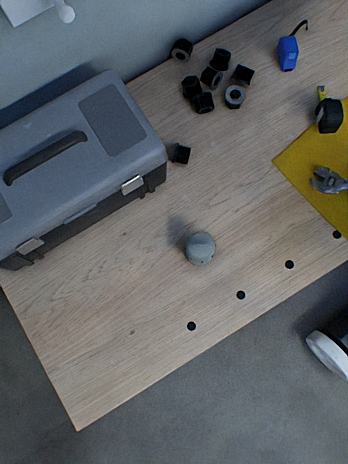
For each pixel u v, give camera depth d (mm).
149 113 1025
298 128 1002
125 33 910
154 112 1025
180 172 991
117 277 947
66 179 808
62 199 800
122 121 825
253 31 1059
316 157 984
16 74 840
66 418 1725
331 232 949
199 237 886
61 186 805
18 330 1804
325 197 965
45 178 810
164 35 988
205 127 1012
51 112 837
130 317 928
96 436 1707
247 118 1012
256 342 1757
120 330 923
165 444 1691
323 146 989
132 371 905
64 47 848
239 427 1693
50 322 932
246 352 1751
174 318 924
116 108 831
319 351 1705
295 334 1758
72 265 956
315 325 1762
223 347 1758
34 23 757
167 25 963
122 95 839
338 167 978
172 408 1717
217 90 1030
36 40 794
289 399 1708
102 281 946
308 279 930
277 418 1695
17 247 818
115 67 992
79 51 881
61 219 828
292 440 1676
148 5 875
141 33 938
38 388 1753
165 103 1028
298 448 1670
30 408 1738
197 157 997
